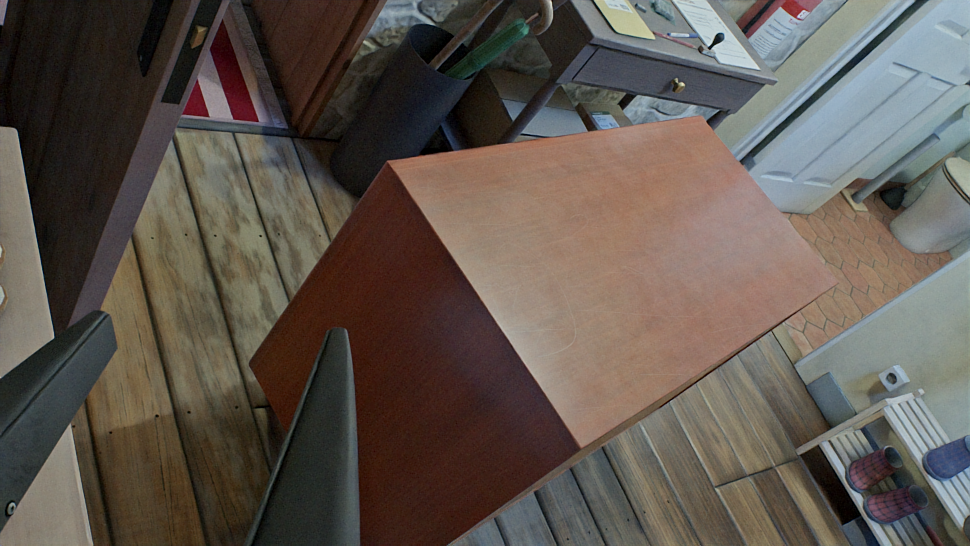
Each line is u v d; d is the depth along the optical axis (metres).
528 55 2.391
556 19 1.960
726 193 1.738
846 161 3.533
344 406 0.184
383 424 1.325
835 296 3.532
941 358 2.609
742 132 3.144
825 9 2.822
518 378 1.105
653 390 1.208
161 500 1.504
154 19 0.852
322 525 0.151
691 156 1.754
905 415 2.523
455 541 1.562
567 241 1.317
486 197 1.270
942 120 4.133
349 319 1.330
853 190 4.382
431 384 1.227
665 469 2.291
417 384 1.248
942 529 2.614
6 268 0.690
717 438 2.501
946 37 2.917
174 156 2.010
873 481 2.573
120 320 1.674
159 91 0.858
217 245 1.919
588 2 1.931
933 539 2.505
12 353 0.651
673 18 2.149
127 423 1.555
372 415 1.340
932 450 2.419
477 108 2.283
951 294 2.583
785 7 2.447
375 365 1.308
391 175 1.193
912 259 4.297
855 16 2.801
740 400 2.685
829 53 2.874
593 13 1.907
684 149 1.756
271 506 0.156
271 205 2.086
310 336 1.414
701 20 2.281
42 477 0.609
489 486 1.187
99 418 1.531
